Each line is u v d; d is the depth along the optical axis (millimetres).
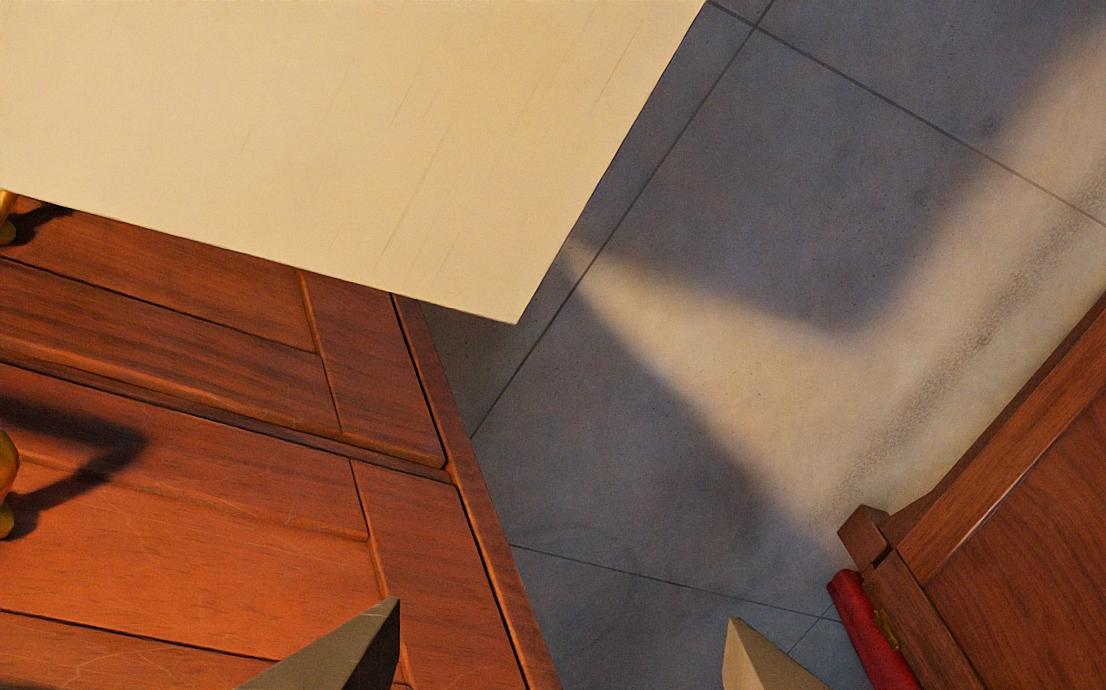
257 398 591
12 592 435
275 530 535
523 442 1390
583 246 1260
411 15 437
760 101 1217
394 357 684
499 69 458
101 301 582
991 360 1524
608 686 1692
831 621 1746
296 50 433
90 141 431
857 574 1690
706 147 1231
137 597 465
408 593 544
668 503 1512
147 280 622
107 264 614
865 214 1335
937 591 1466
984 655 1393
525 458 1405
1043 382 1419
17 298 551
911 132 1288
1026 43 1262
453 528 596
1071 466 1370
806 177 1285
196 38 421
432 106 460
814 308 1393
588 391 1373
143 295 611
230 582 497
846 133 1267
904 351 1472
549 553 1506
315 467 575
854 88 1238
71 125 426
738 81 1197
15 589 437
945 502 1483
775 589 1668
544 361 1332
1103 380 1359
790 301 1378
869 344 1450
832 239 1343
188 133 440
